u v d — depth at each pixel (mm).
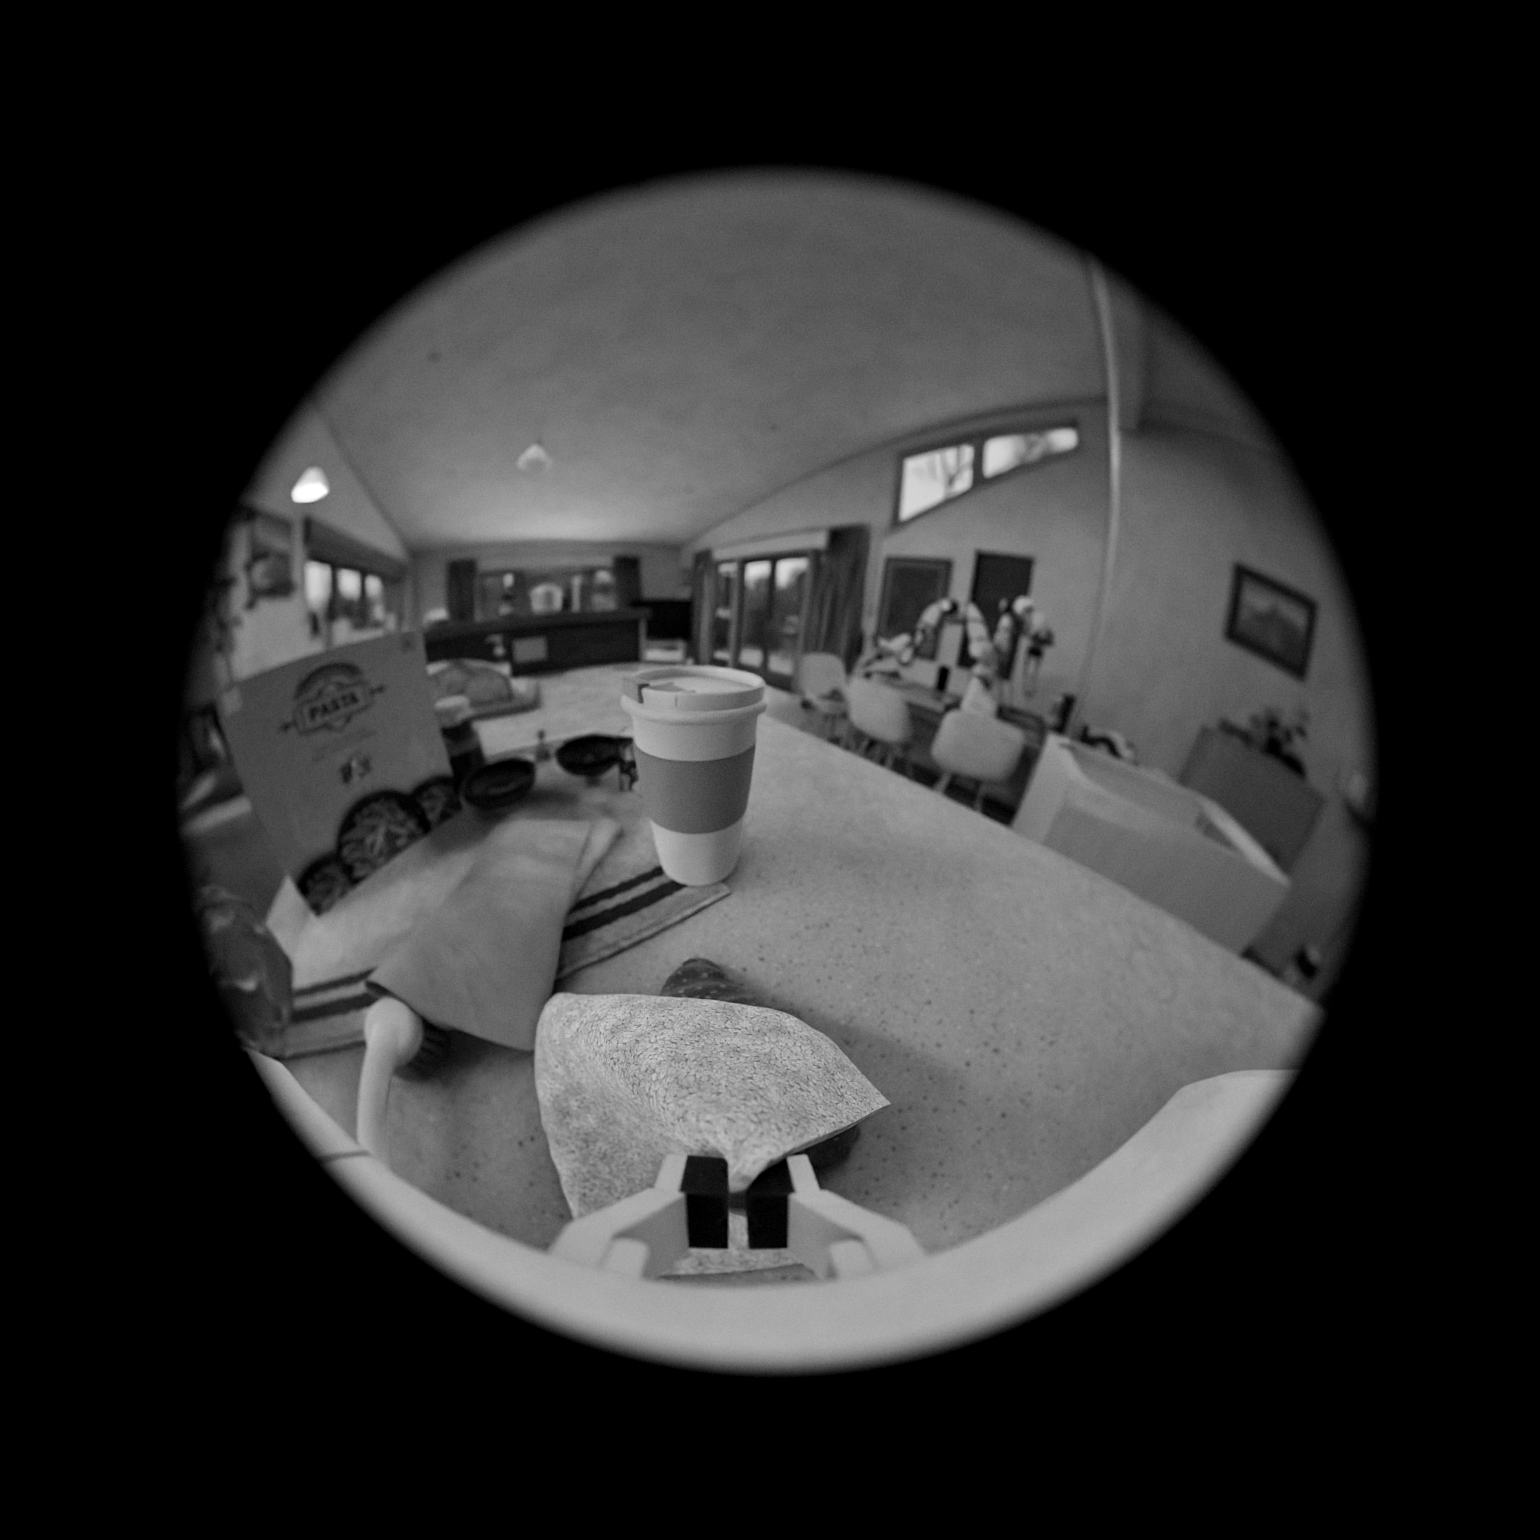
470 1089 83
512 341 681
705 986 150
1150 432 576
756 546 4672
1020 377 1158
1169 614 989
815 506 3671
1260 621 504
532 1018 126
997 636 1827
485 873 191
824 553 3681
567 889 207
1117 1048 112
